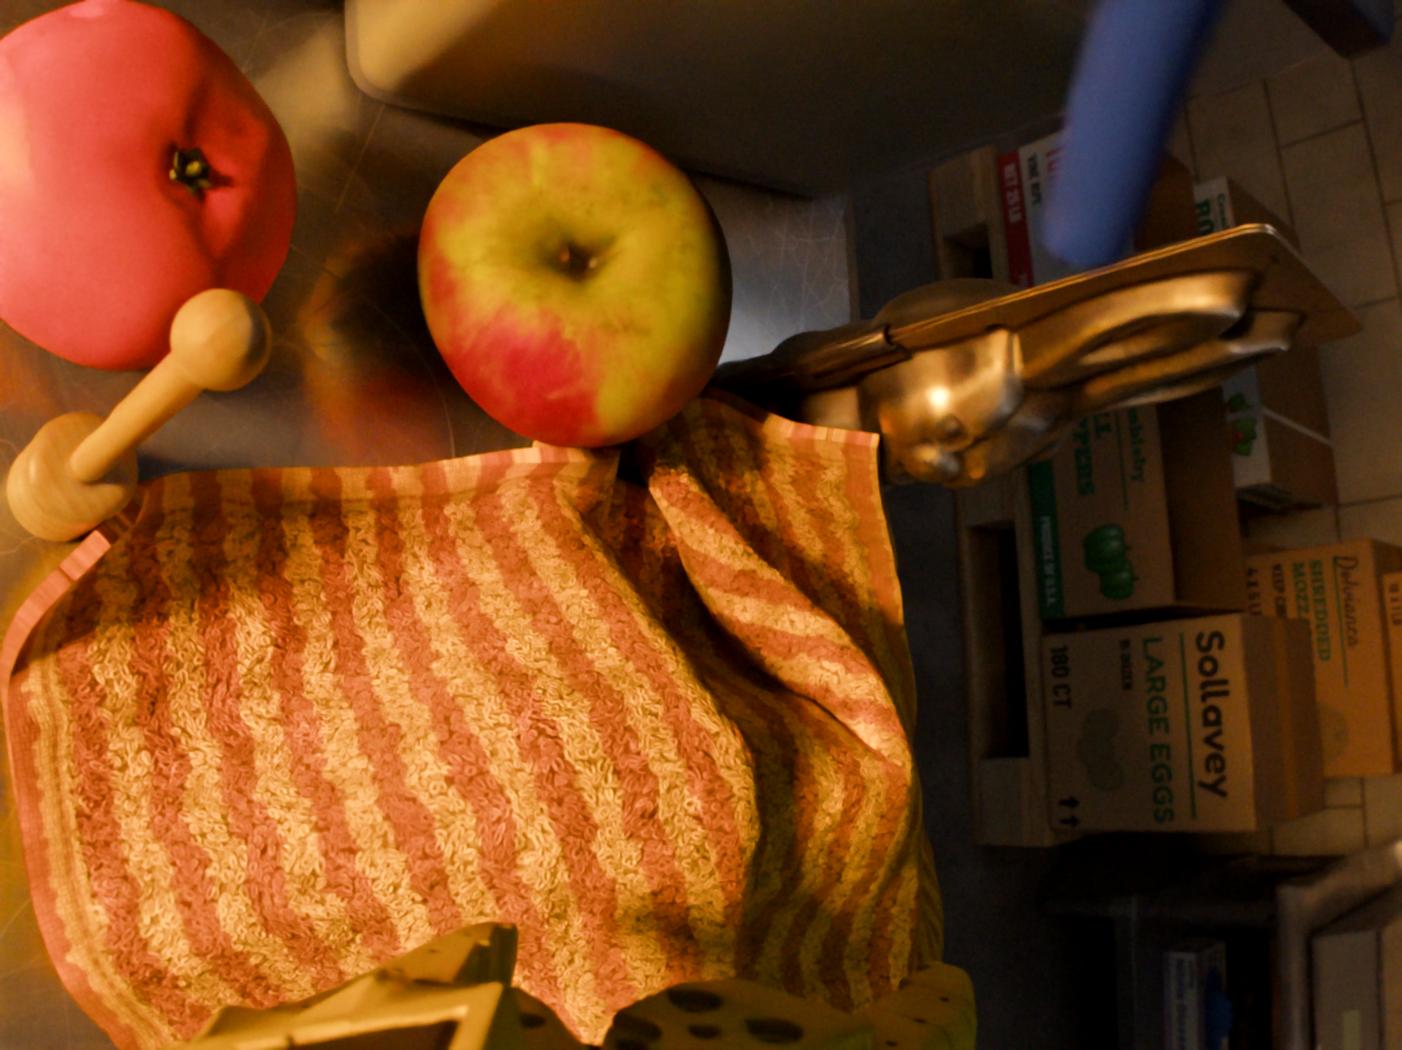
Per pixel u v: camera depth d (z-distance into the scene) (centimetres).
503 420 25.4
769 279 36.4
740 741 23.3
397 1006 8.2
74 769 20.1
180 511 22.3
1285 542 228.3
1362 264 220.7
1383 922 159.2
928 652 184.2
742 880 22.8
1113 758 168.5
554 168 23.6
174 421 22.9
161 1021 20.0
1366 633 178.7
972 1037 14.8
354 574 24.7
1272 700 160.4
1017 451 27.5
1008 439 27.3
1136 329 23.9
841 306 38.7
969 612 190.3
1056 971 196.2
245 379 13.3
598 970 22.4
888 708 28.0
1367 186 220.9
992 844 181.3
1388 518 212.3
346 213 26.5
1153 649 165.9
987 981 181.9
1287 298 23.4
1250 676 155.7
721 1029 10.6
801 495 31.4
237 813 20.7
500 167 23.8
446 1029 7.6
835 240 39.1
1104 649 172.1
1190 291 22.7
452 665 23.4
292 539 23.9
